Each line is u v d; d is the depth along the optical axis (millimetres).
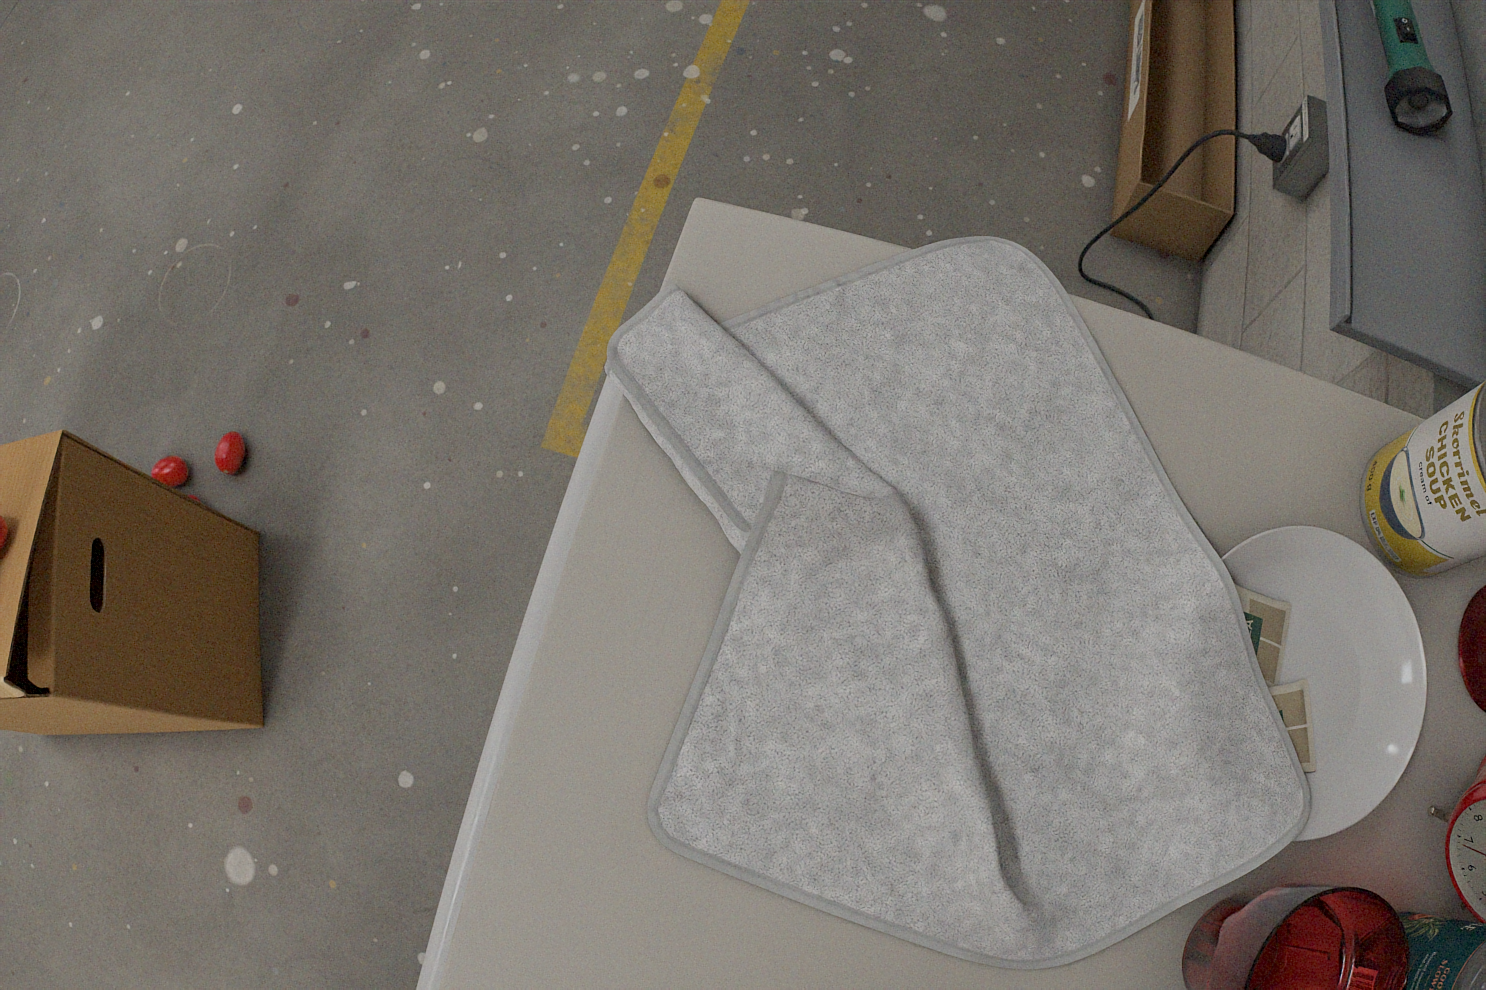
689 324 462
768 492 414
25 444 904
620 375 458
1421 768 404
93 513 959
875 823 410
